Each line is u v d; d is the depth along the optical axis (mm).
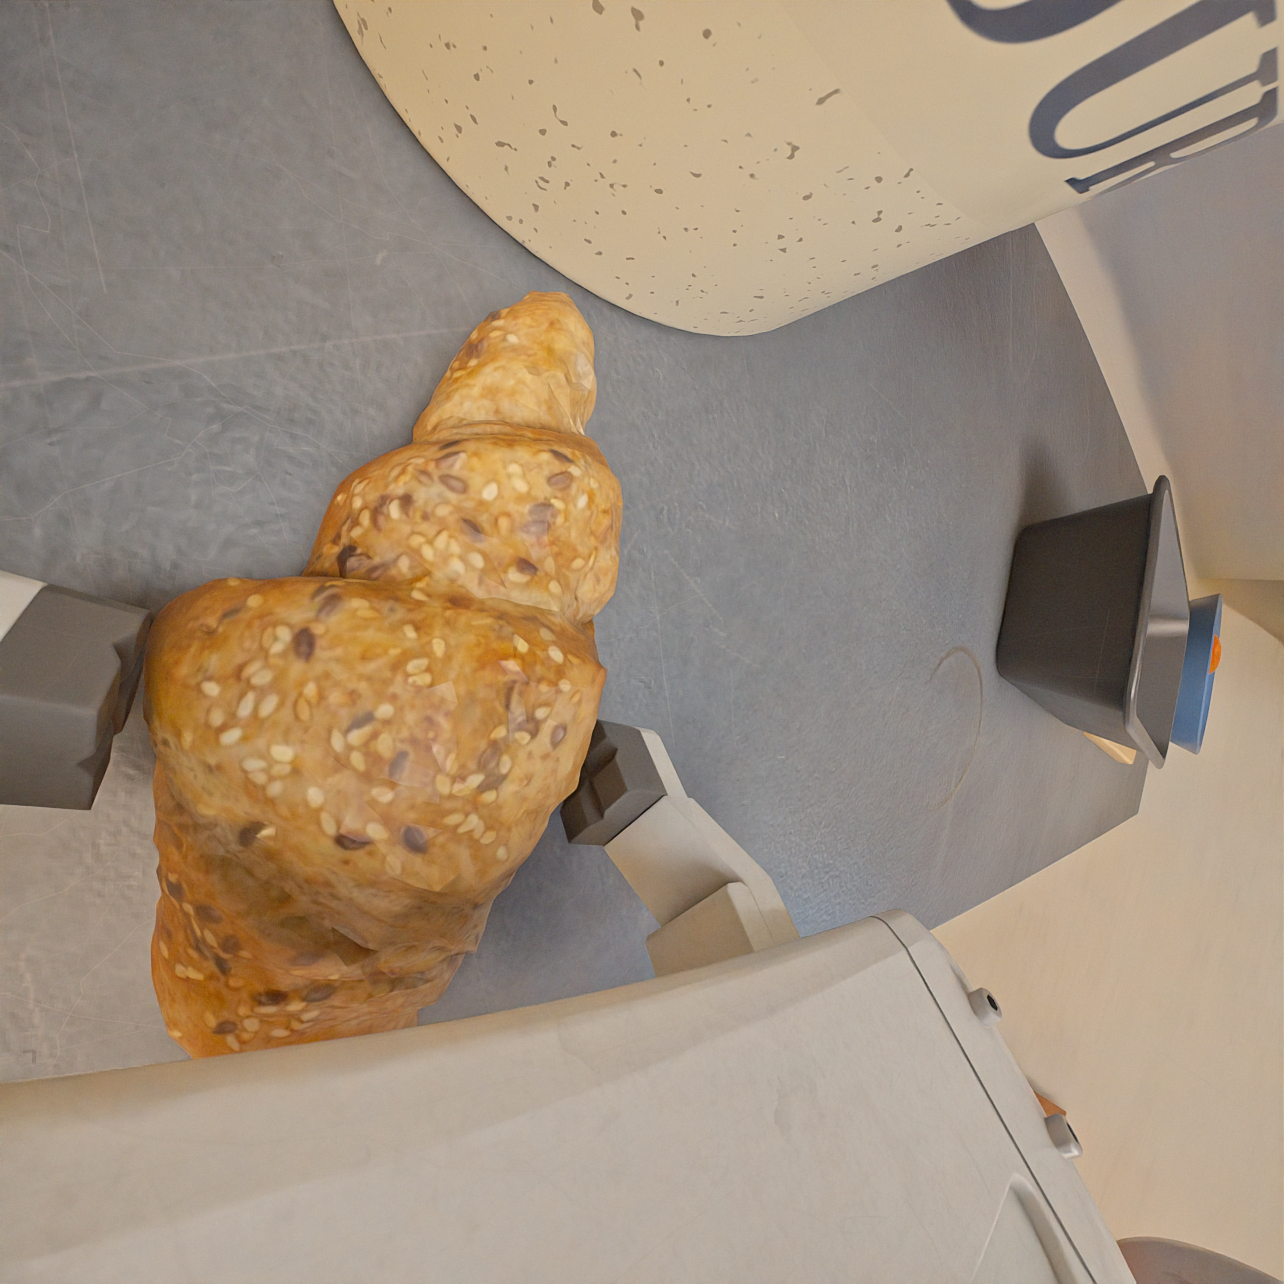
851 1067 53
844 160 62
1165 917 731
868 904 211
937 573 212
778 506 150
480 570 64
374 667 53
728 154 65
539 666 64
